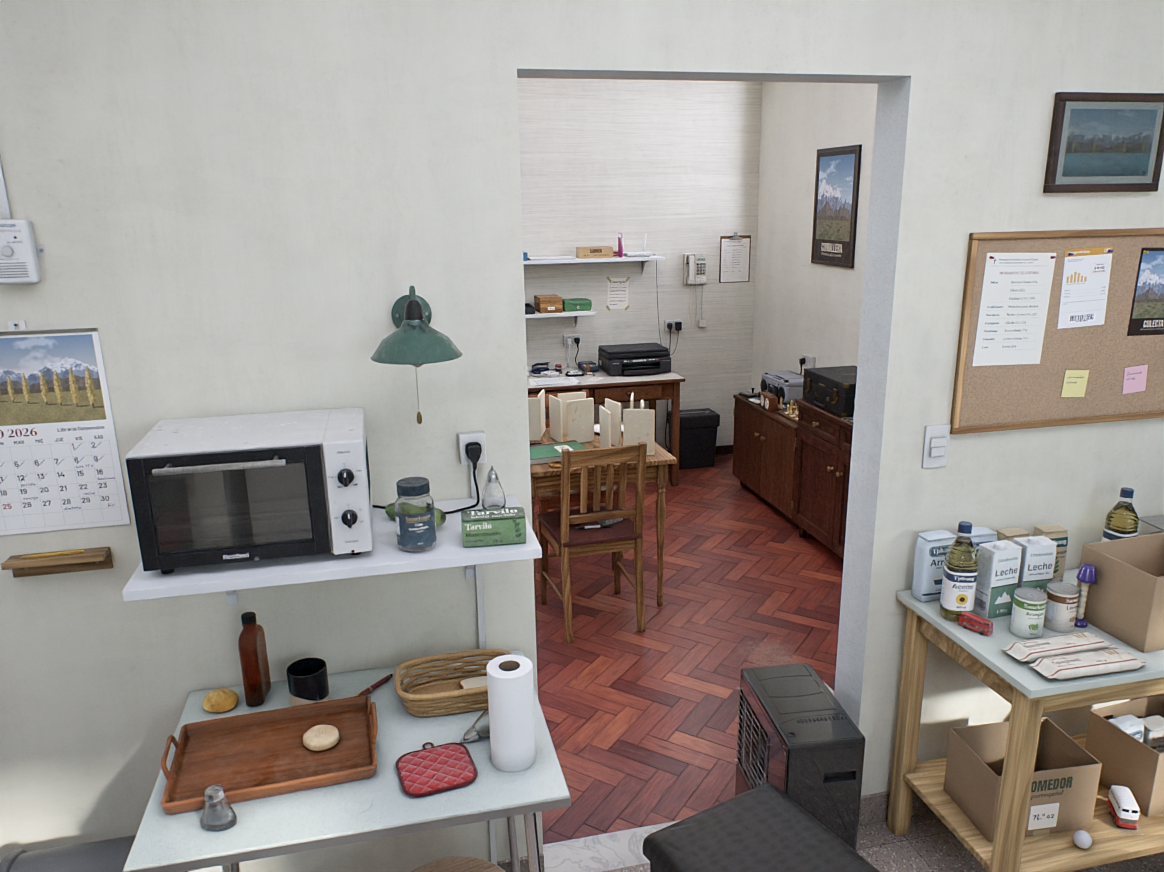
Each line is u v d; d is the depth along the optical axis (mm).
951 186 2198
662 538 4033
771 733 2380
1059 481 2519
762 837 2043
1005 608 2308
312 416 1888
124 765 2098
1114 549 2299
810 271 5418
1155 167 2298
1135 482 2584
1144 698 2576
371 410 2011
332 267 1910
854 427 2480
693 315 6189
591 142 5714
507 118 1912
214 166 1805
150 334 1861
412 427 2043
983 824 2309
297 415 1899
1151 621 2097
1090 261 2335
